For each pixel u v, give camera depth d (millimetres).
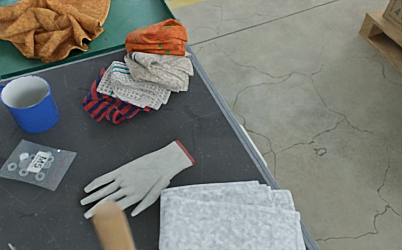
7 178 797
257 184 770
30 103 903
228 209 712
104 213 336
